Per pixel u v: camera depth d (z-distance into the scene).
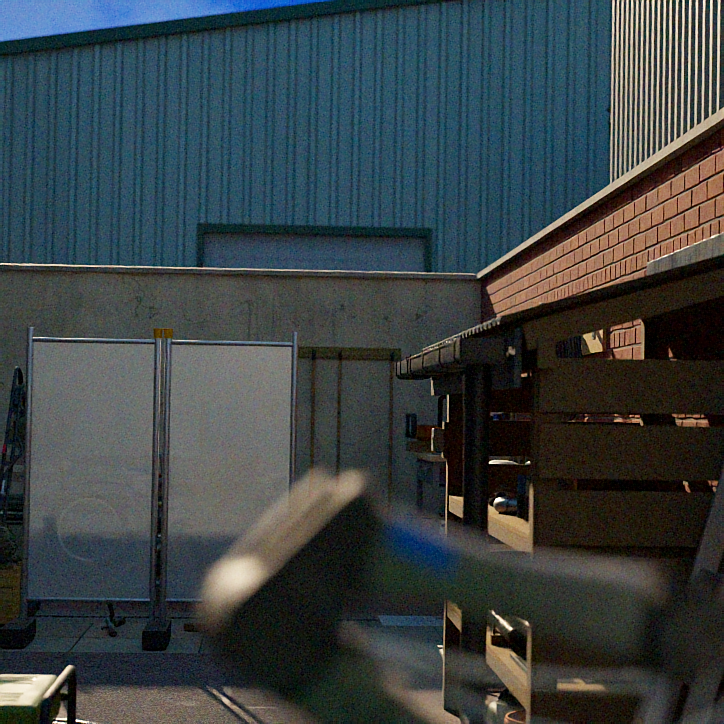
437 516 10.627
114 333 12.641
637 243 7.258
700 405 4.568
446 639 6.787
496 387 4.873
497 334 4.876
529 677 1.012
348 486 0.994
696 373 4.570
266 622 0.981
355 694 0.998
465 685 4.577
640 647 1.060
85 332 12.631
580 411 4.553
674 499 4.558
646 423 6.845
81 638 8.706
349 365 12.714
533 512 4.557
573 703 4.532
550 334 4.538
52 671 7.597
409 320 12.743
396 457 12.712
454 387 6.014
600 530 4.547
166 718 6.492
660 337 6.785
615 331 7.712
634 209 7.336
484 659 4.590
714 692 4.138
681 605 1.043
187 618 9.609
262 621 0.981
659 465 4.559
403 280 12.748
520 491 5.373
